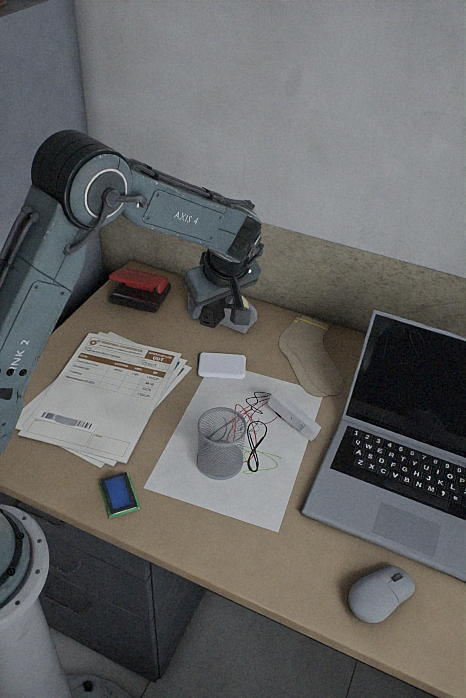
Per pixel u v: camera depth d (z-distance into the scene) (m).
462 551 0.970
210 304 1.033
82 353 1.280
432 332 1.041
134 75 1.238
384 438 1.133
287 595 0.921
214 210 0.710
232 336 1.348
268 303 1.440
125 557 1.107
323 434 1.154
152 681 1.468
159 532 0.989
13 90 1.122
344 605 0.913
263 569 0.950
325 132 1.142
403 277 1.255
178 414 1.175
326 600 0.918
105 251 1.574
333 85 1.084
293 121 1.155
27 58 1.128
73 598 1.352
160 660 1.427
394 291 1.284
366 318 1.356
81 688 1.462
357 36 1.020
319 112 1.124
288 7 1.038
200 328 1.363
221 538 0.986
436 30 0.967
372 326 1.077
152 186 0.622
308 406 1.205
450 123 1.041
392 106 1.064
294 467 1.095
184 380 1.242
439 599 0.927
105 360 1.268
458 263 1.187
